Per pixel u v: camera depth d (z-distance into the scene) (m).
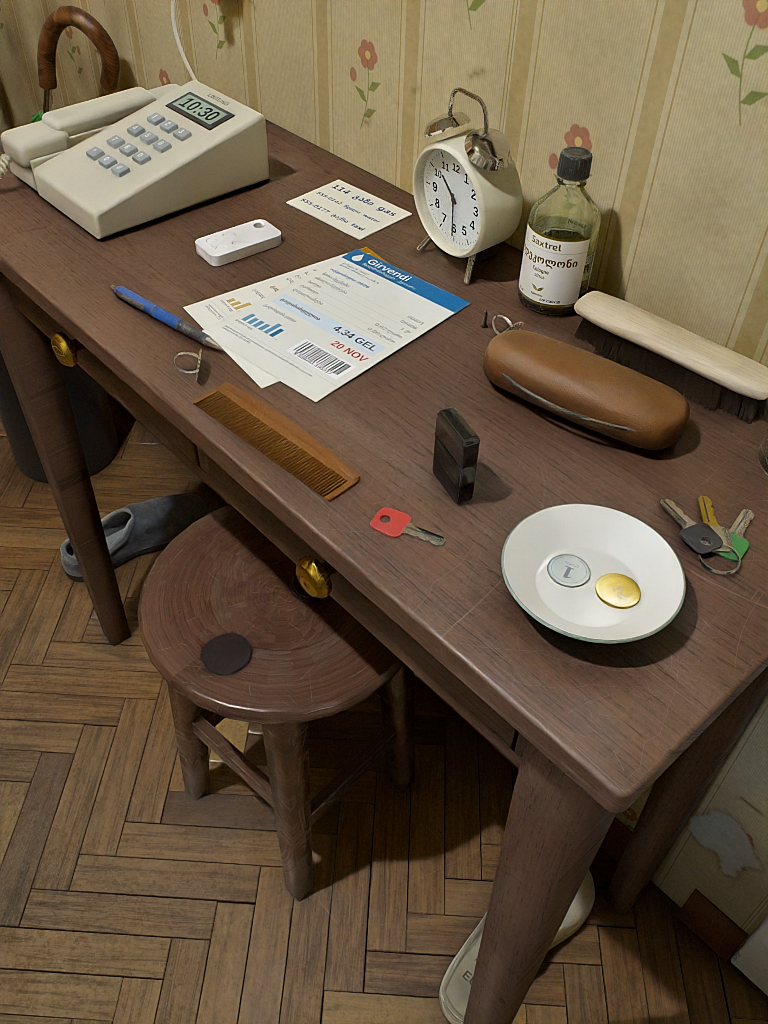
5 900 1.175
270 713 0.878
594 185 0.751
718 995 1.109
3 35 1.504
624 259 0.763
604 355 0.722
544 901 0.644
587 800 0.528
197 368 0.682
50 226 0.861
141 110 0.919
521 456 0.637
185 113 0.901
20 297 0.959
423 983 1.112
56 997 1.094
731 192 0.662
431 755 1.335
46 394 1.099
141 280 0.795
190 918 1.163
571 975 1.122
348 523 0.587
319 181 0.938
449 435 0.577
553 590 0.539
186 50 1.114
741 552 0.572
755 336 0.703
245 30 1.007
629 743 0.476
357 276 0.802
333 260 0.823
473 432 0.567
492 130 0.724
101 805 1.271
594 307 0.716
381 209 0.894
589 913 1.162
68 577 1.560
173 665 0.913
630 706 0.492
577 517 0.567
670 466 0.632
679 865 1.138
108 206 0.823
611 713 0.489
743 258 0.680
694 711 0.491
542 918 0.661
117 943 1.140
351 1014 1.086
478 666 0.509
